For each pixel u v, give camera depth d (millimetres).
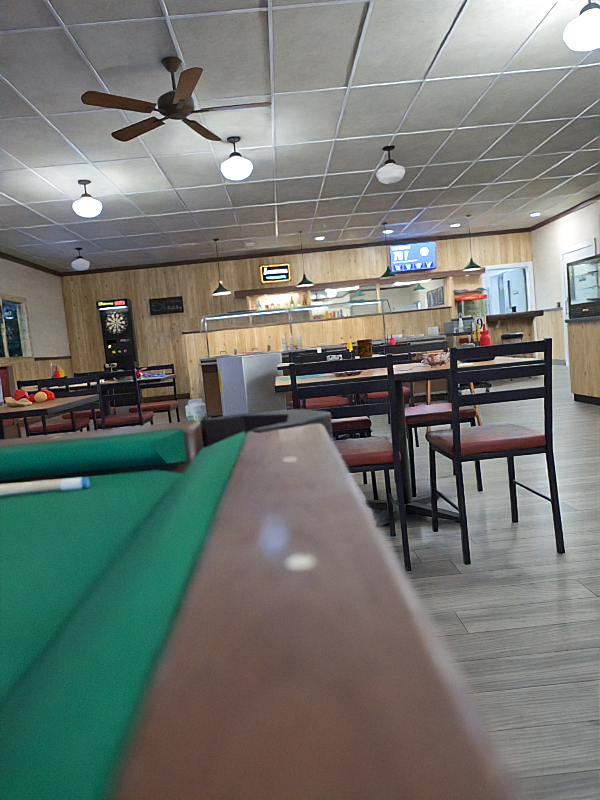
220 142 5732
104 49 3828
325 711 159
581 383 6411
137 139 5443
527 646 1713
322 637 199
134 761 148
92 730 164
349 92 4866
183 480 514
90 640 228
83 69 4060
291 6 3538
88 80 4224
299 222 9853
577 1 3808
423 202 9257
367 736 148
